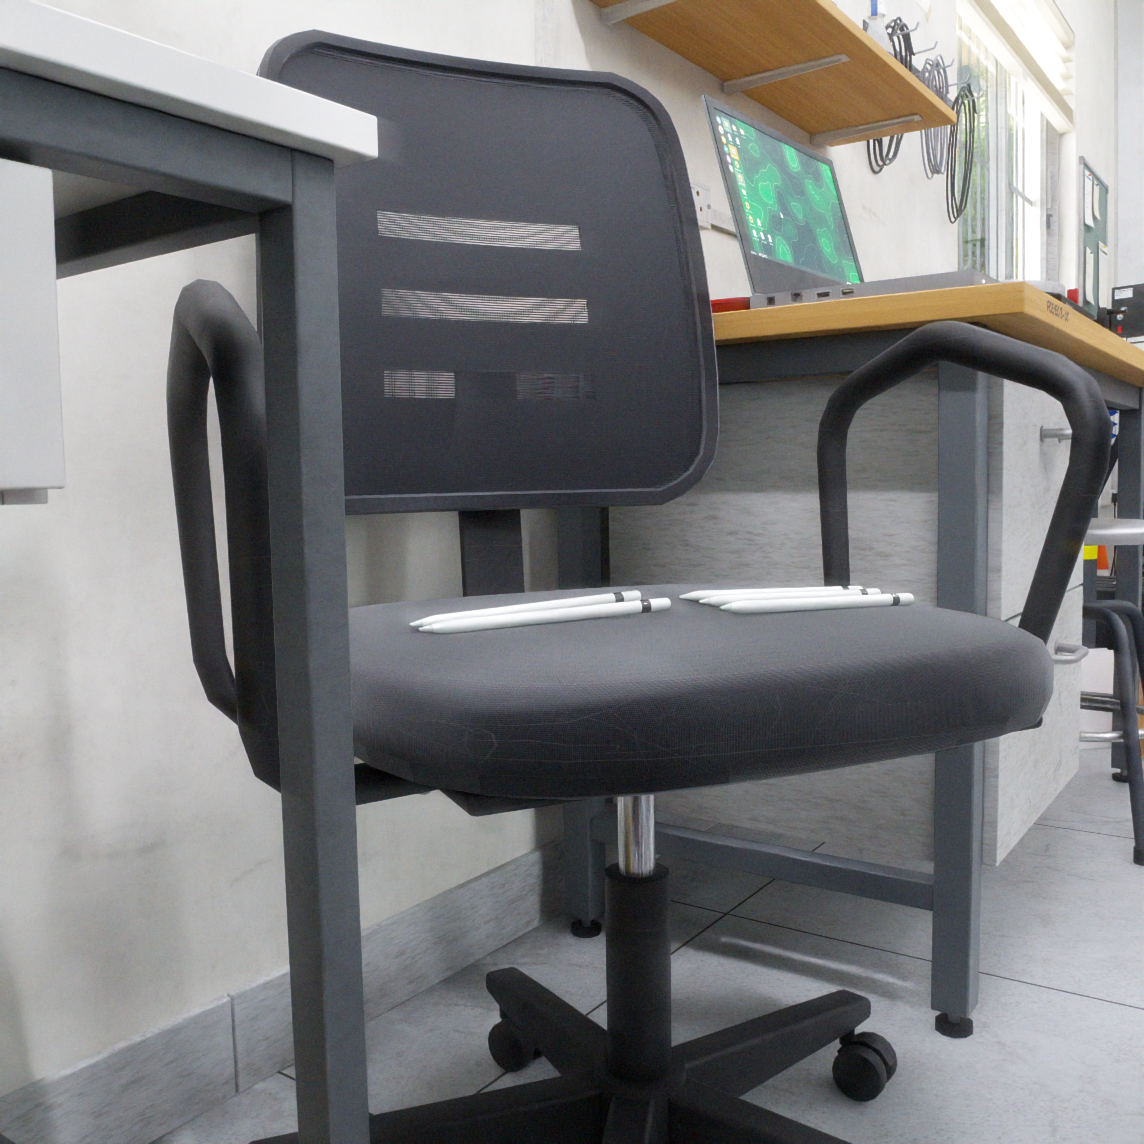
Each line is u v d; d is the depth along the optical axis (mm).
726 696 556
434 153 1053
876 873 1159
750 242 1201
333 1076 502
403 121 1046
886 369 955
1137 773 1604
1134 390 1898
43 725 884
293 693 492
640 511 1339
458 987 1259
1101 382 1630
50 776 890
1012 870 1587
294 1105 1020
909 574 1152
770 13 1518
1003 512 1096
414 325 1017
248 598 551
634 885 799
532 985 1048
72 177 502
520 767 537
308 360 478
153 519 962
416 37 1210
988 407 1095
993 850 1124
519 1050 1059
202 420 794
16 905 868
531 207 1082
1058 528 793
